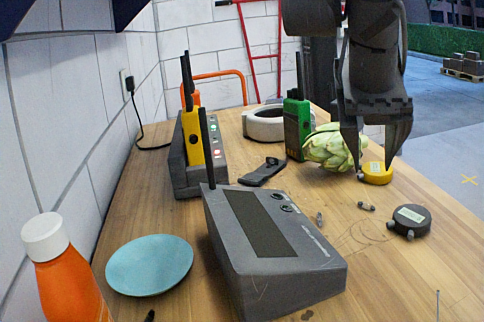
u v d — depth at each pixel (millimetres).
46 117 362
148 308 336
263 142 776
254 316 294
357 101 331
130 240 466
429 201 446
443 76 6052
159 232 480
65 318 186
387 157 372
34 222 200
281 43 2374
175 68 2297
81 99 515
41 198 321
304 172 605
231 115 1030
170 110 2386
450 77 5934
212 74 2226
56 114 397
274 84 2462
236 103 2458
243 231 341
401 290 304
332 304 311
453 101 4212
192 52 2283
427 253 345
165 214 527
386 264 348
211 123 785
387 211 447
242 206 397
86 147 517
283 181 584
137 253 419
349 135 349
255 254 304
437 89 4972
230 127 916
